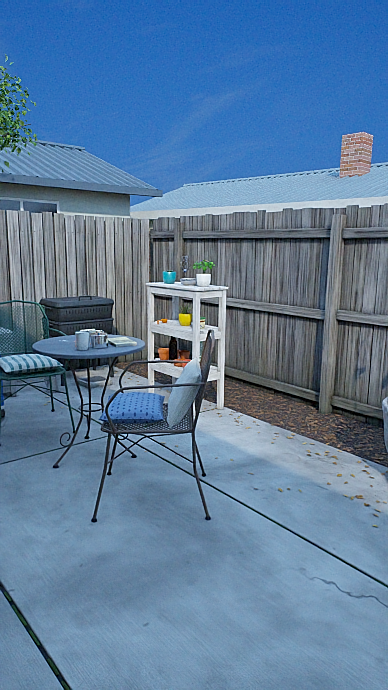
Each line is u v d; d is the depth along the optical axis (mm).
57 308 4513
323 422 3779
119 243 5406
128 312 5607
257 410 4034
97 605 1832
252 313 4580
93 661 1593
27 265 4813
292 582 1968
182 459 3073
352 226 3703
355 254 3706
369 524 2388
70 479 2798
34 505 2519
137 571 2020
